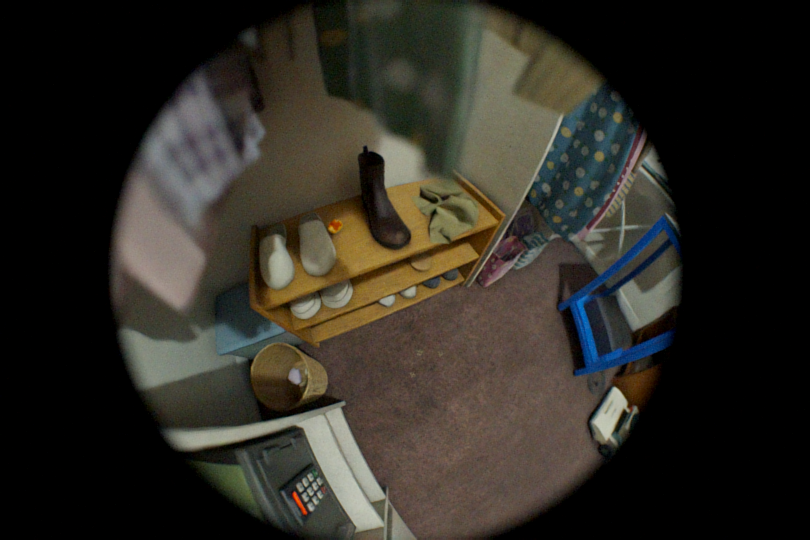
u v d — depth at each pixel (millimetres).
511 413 651
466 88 60
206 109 64
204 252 145
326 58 166
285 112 353
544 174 460
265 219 576
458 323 897
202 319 550
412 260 738
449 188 693
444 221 552
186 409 283
